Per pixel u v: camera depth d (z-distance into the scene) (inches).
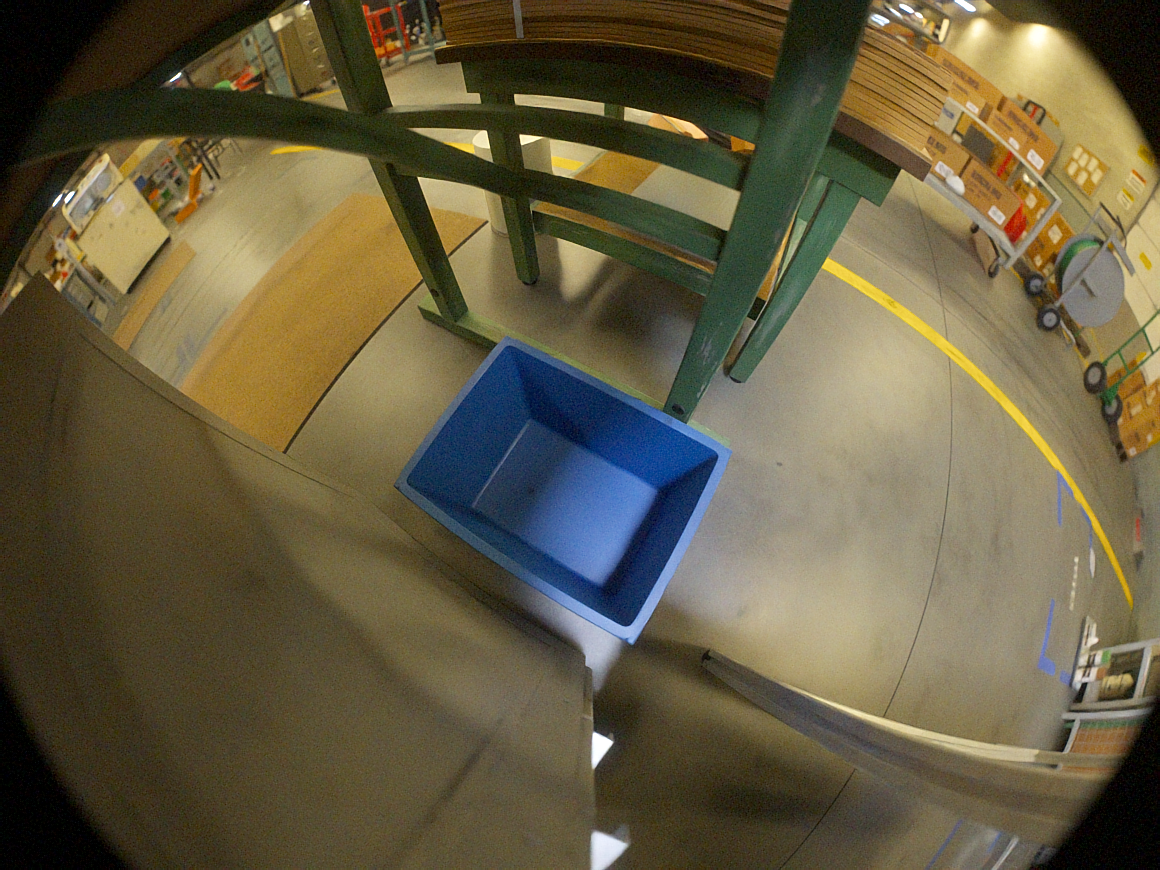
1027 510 23.68
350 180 50.52
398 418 30.55
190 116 2.50
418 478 20.44
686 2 7.95
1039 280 36.56
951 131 63.71
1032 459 26.26
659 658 22.85
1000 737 12.21
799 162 7.66
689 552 25.79
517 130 11.94
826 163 12.10
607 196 13.58
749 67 9.66
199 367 34.83
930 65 4.39
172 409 7.91
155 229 52.53
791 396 30.55
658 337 33.10
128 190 33.40
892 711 18.51
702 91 12.35
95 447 2.88
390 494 27.89
